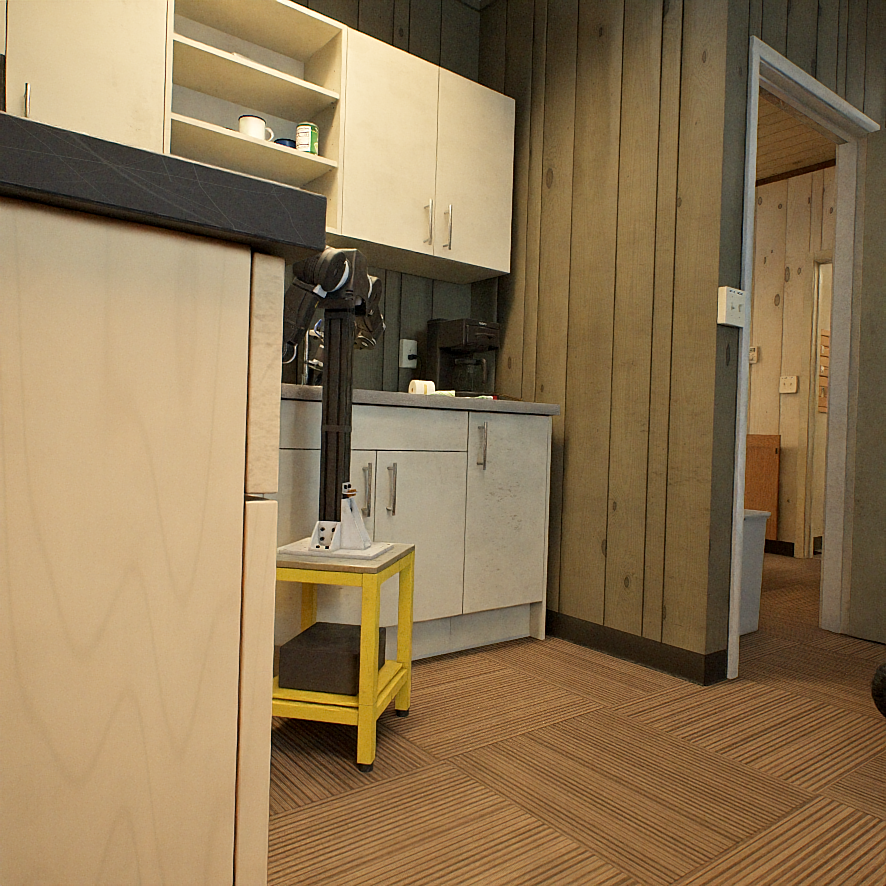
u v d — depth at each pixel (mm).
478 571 2526
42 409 307
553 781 1605
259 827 375
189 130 2184
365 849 1320
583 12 2730
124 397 327
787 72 2472
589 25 2705
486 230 2854
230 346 357
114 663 327
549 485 2737
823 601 3031
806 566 4616
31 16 1866
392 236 2578
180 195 325
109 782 327
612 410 2582
